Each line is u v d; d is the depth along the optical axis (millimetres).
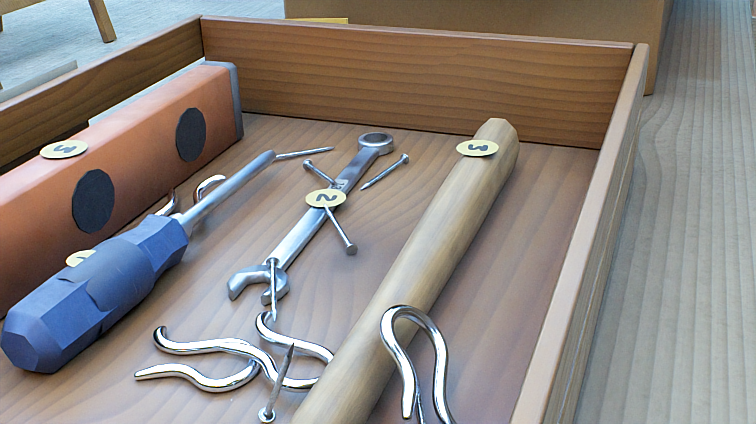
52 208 386
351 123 566
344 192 461
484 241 417
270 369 315
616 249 429
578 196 458
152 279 370
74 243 404
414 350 339
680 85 650
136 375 325
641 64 449
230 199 467
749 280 399
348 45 539
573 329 250
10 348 324
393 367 311
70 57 2295
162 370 325
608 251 366
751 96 623
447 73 524
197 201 442
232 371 330
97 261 352
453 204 387
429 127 545
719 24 802
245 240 425
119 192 431
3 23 2655
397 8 665
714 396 326
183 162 484
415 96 538
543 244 412
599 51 486
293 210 453
